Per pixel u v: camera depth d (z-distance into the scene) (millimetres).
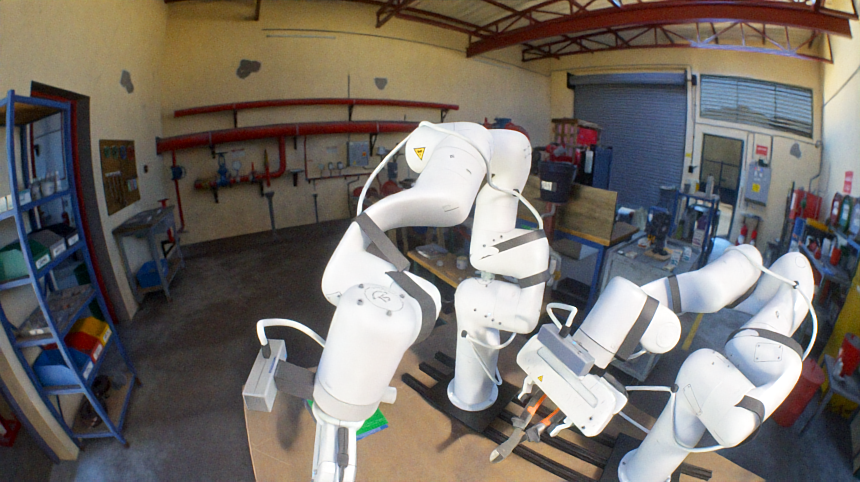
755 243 3665
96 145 1441
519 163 517
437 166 390
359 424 287
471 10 4728
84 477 447
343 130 4675
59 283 2054
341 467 208
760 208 3539
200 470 877
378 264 331
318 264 3396
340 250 324
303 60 4212
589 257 3660
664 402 1318
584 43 5751
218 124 3769
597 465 451
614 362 1512
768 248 3120
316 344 2006
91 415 706
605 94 6339
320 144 4816
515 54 6571
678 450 301
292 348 1933
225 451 1035
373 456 517
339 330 243
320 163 4909
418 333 293
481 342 561
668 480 341
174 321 1999
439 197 367
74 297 801
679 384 327
